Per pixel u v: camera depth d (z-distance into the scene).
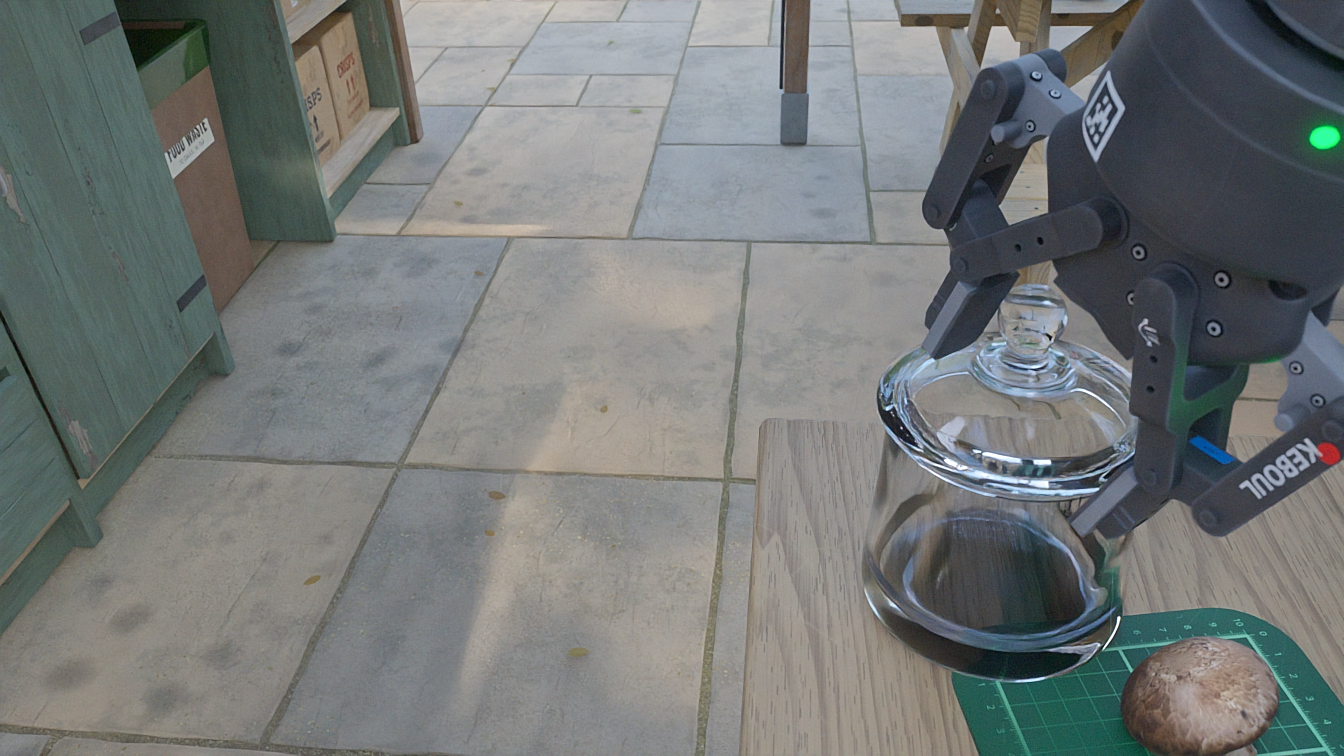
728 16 4.113
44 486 1.620
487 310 2.363
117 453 1.887
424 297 2.422
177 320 1.959
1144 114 0.228
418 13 4.305
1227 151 0.215
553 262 2.534
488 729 1.451
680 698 1.483
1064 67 0.299
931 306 0.358
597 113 3.320
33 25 1.564
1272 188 0.215
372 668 1.546
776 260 2.505
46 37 1.592
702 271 2.473
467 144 3.151
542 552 1.730
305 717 1.479
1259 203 0.218
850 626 0.412
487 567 1.707
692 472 1.881
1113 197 0.273
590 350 2.216
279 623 1.624
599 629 1.591
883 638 0.406
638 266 2.503
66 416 1.664
